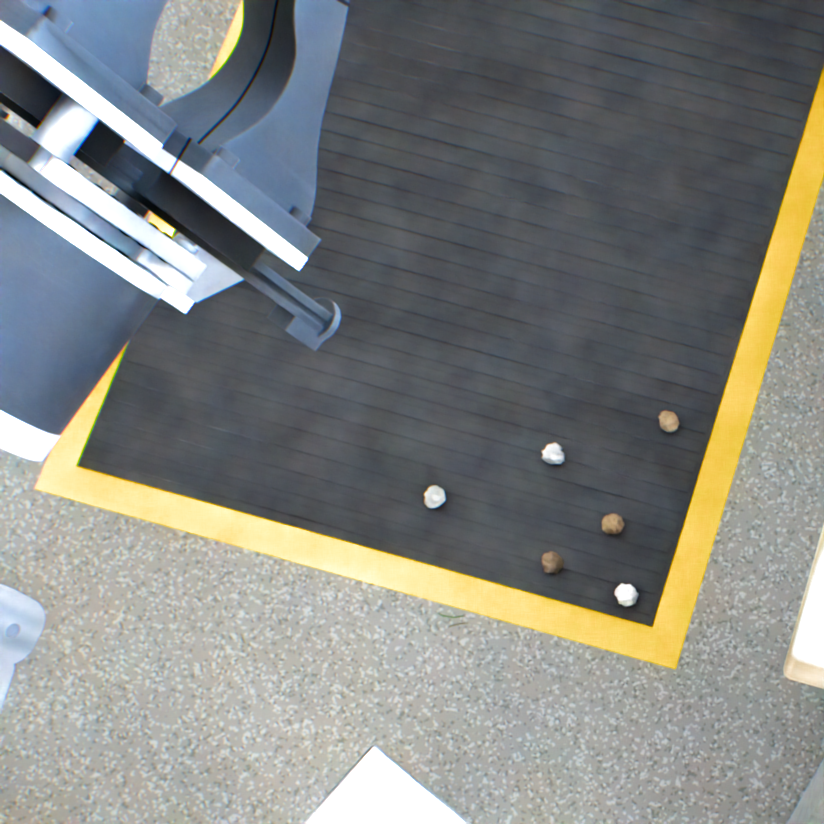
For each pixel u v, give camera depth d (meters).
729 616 1.438
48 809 1.385
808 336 1.511
